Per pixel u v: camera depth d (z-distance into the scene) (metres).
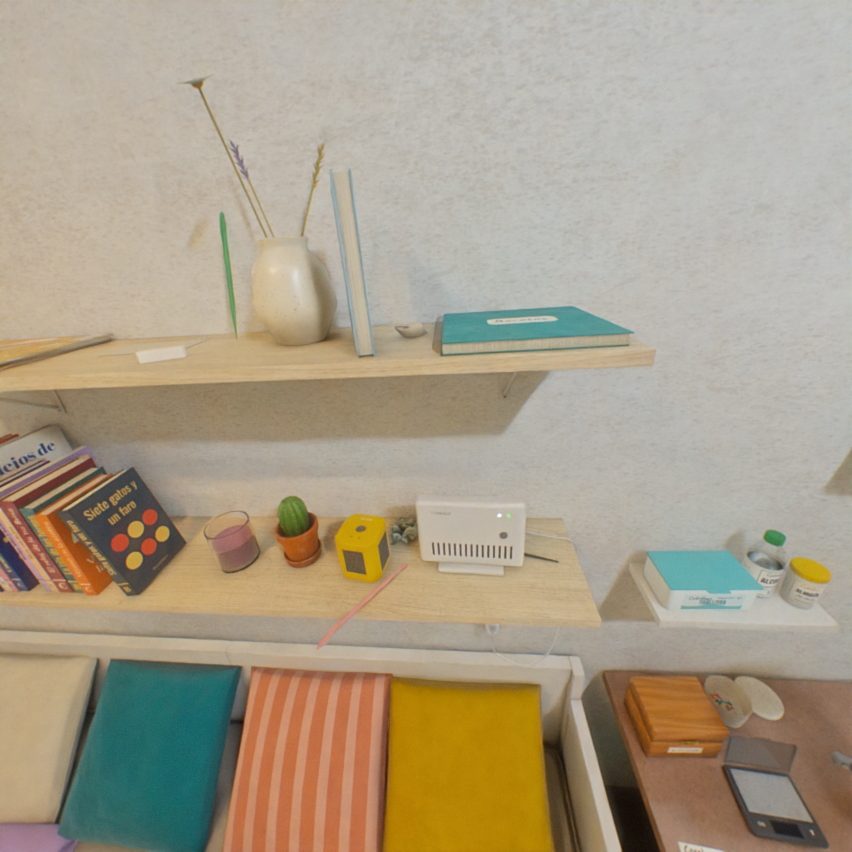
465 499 0.614
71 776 1.063
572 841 0.893
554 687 0.965
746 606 0.680
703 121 0.479
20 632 1.117
